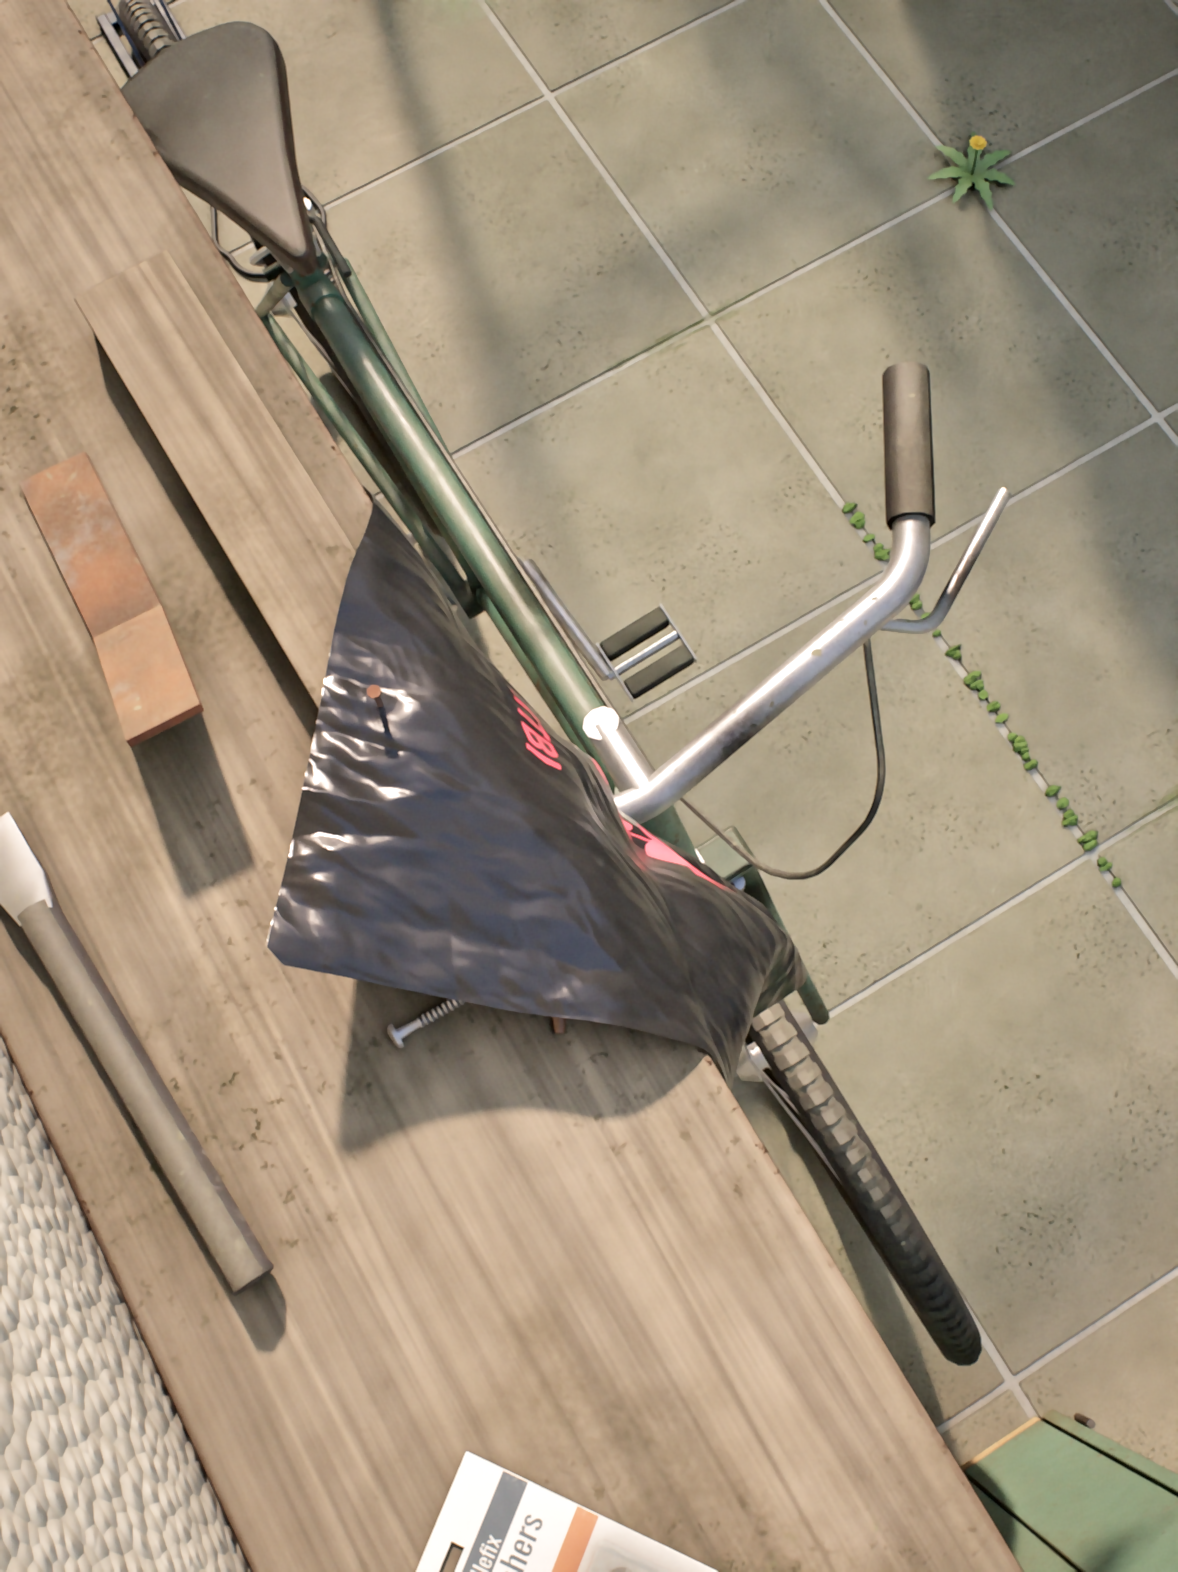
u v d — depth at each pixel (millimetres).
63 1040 516
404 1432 477
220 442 559
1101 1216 1651
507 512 1920
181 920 527
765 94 2106
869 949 1744
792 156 2074
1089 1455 1331
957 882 1766
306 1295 489
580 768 583
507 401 1967
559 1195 497
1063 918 1750
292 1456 475
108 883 532
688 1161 500
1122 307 1993
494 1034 513
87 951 525
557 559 1899
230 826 537
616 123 2096
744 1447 474
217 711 550
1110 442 1936
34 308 603
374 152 2089
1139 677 1837
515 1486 470
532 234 2043
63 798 541
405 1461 474
